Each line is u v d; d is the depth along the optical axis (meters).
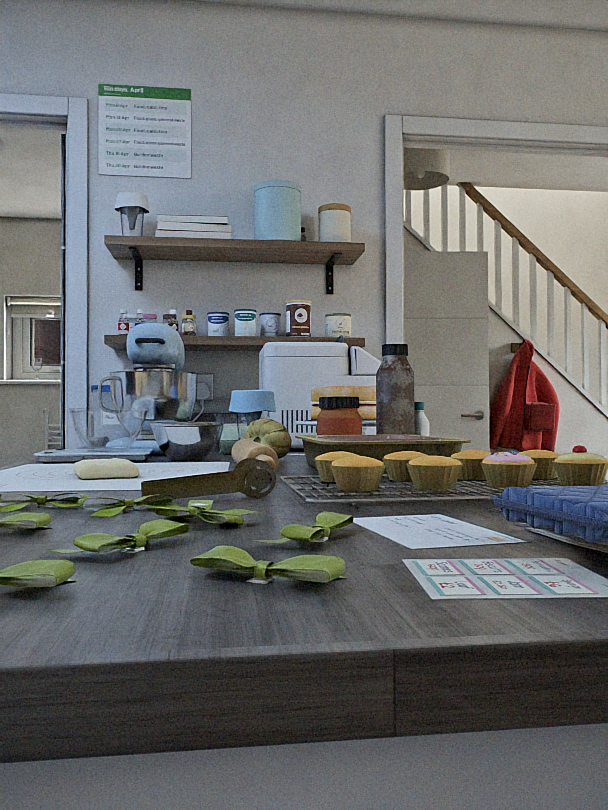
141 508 0.719
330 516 0.563
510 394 3.918
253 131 2.305
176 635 0.306
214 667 0.277
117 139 2.243
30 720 0.267
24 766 0.281
